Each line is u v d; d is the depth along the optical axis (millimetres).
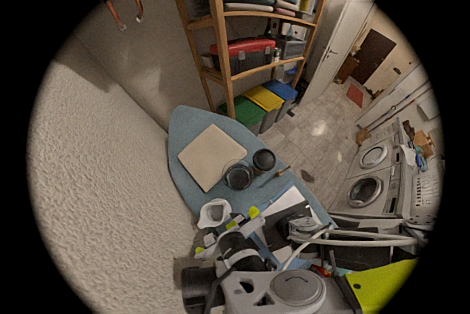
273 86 1085
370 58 1195
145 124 485
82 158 79
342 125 1427
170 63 468
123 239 86
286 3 203
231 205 336
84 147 88
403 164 278
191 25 283
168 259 129
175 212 277
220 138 403
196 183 368
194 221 333
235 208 332
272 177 359
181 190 361
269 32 606
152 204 210
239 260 109
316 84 1157
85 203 60
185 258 164
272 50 473
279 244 260
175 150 421
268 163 266
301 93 1728
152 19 190
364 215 463
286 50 528
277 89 1062
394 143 458
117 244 72
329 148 1289
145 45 281
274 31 610
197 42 450
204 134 416
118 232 86
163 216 217
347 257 73
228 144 392
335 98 1702
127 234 98
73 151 64
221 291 63
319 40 923
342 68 1629
